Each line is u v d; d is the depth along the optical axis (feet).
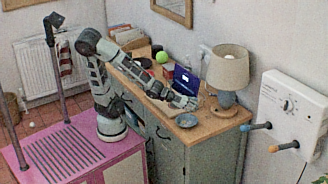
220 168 6.652
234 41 6.205
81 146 6.445
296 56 5.042
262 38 5.561
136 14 9.376
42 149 6.367
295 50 5.024
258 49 5.725
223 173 6.797
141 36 9.016
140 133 8.093
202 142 5.921
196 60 7.493
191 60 7.669
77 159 6.138
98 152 6.303
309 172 5.474
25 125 10.434
